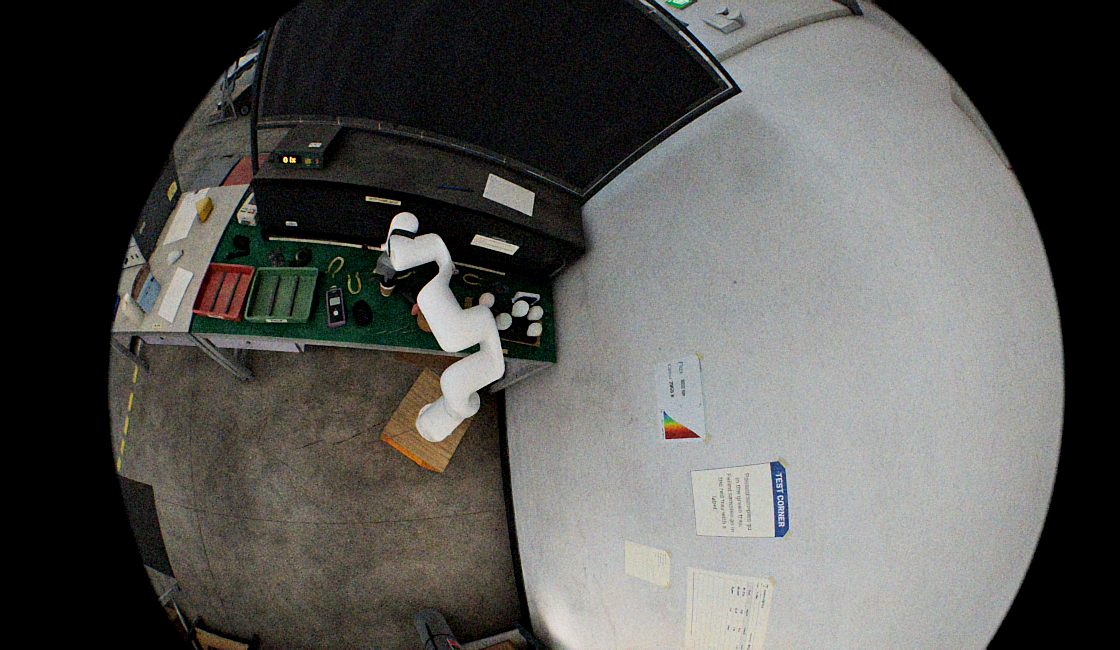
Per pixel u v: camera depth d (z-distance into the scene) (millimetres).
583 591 1194
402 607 1200
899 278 390
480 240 1014
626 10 334
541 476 1499
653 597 896
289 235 627
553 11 335
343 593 999
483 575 1591
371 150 616
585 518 1214
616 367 1124
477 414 1840
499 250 1098
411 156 719
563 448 1359
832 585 457
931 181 227
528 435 1618
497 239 1027
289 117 316
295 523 945
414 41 317
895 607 284
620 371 1107
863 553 417
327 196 570
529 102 678
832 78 334
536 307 1225
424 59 401
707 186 812
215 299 406
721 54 610
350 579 1062
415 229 595
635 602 956
